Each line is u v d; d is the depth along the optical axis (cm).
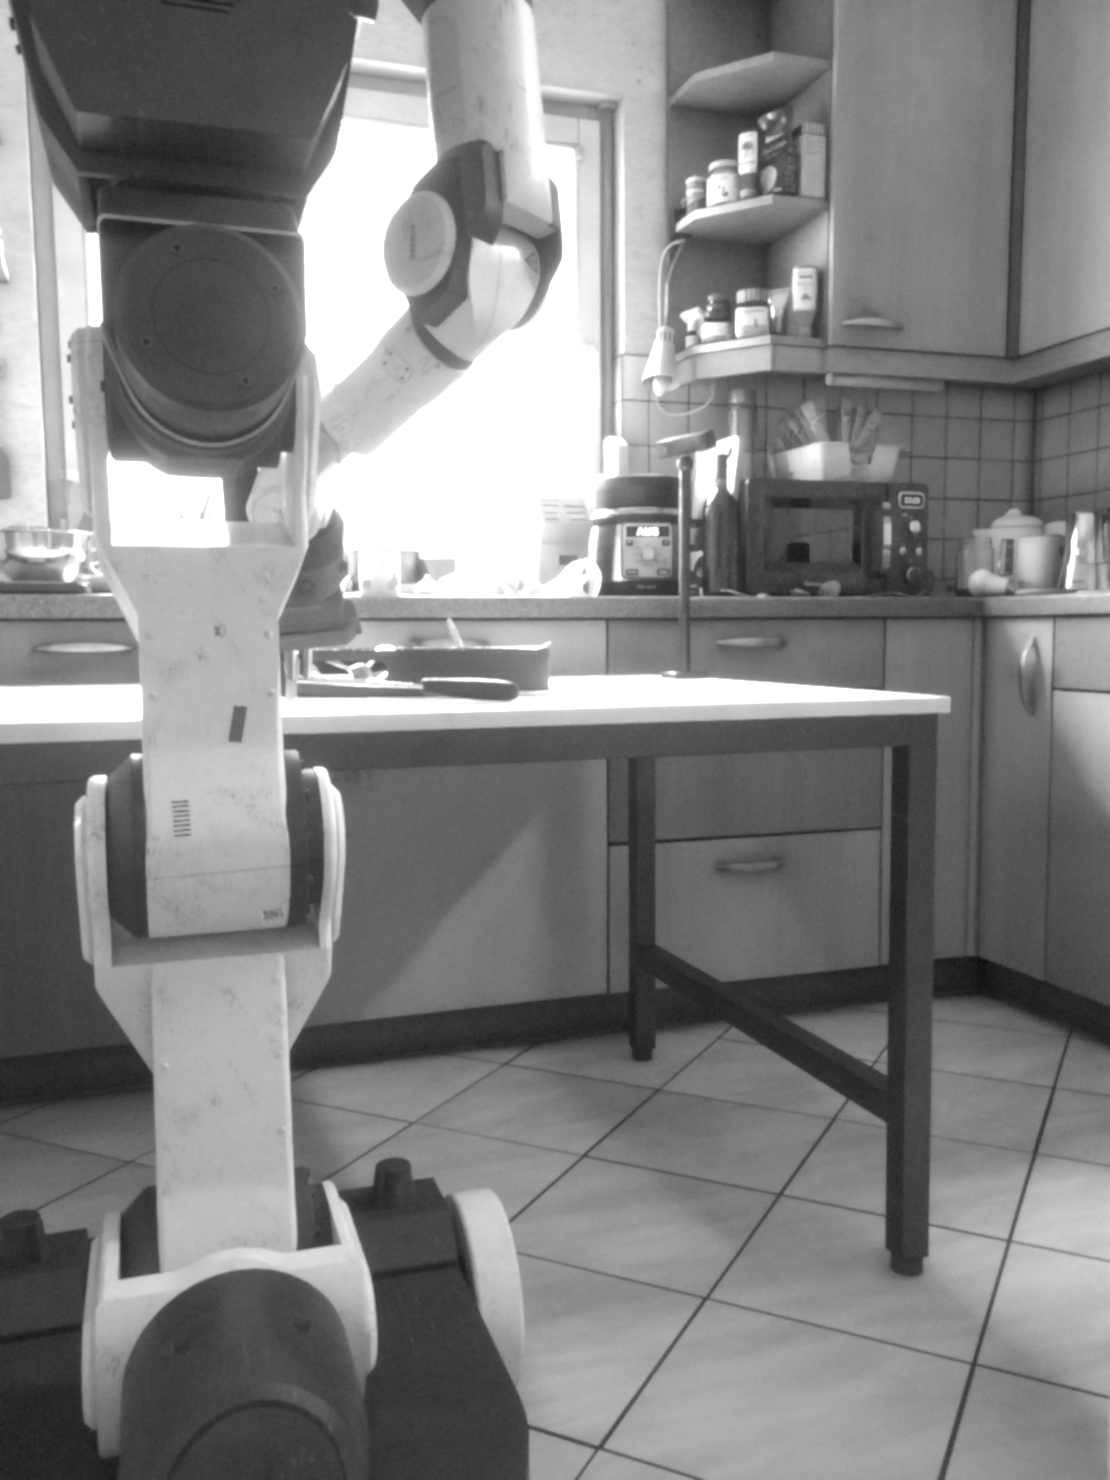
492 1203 133.2
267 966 102.0
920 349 282.9
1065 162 273.8
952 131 280.9
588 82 286.5
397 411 107.3
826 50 273.6
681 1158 192.1
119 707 139.4
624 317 293.8
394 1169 129.7
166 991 99.5
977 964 279.0
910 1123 155.3
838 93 271.3
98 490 95.1
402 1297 120.3
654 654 240.5
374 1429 100.7
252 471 115.4
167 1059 98.9
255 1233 98.6
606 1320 147.5
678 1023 256.1
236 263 78.1
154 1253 96.6
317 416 97.1
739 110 293.2
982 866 266.9
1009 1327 146.0
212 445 86.4
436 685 141.7
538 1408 131.1
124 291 76.2
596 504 277.5
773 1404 131.7
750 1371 137.4
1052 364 279.7
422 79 280.0
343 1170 188.7
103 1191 182.6
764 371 275.9
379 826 226.0
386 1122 206.9
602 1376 136.6
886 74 274.5
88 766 119.6
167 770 94.9
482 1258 127.4
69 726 117.8
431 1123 206.4
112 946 100.8
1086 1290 154.1
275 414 87.0
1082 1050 240.7
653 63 291.0
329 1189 105.3
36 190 258.6
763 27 296.6
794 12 285.8
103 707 139.5
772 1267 159.4
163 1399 76.9
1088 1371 137.6
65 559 211.5
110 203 83.9
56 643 206.3
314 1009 225.0
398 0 271.7
